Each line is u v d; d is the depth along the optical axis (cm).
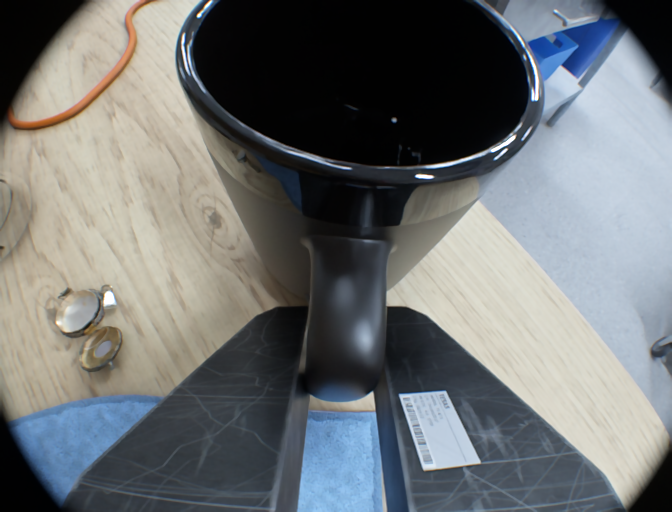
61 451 12.3
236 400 6.3
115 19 24.2
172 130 19.7
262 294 16.3
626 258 129.4
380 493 13.2
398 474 5.3
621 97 177.3
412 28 10.2
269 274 16.7
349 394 7.0
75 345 14.4
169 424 5.7
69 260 15.9
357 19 10.3
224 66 8.7
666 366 112.0
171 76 21.6
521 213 131.8
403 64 11.4
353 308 6.7
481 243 18.7
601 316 117.5
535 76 7.1
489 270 18.1
